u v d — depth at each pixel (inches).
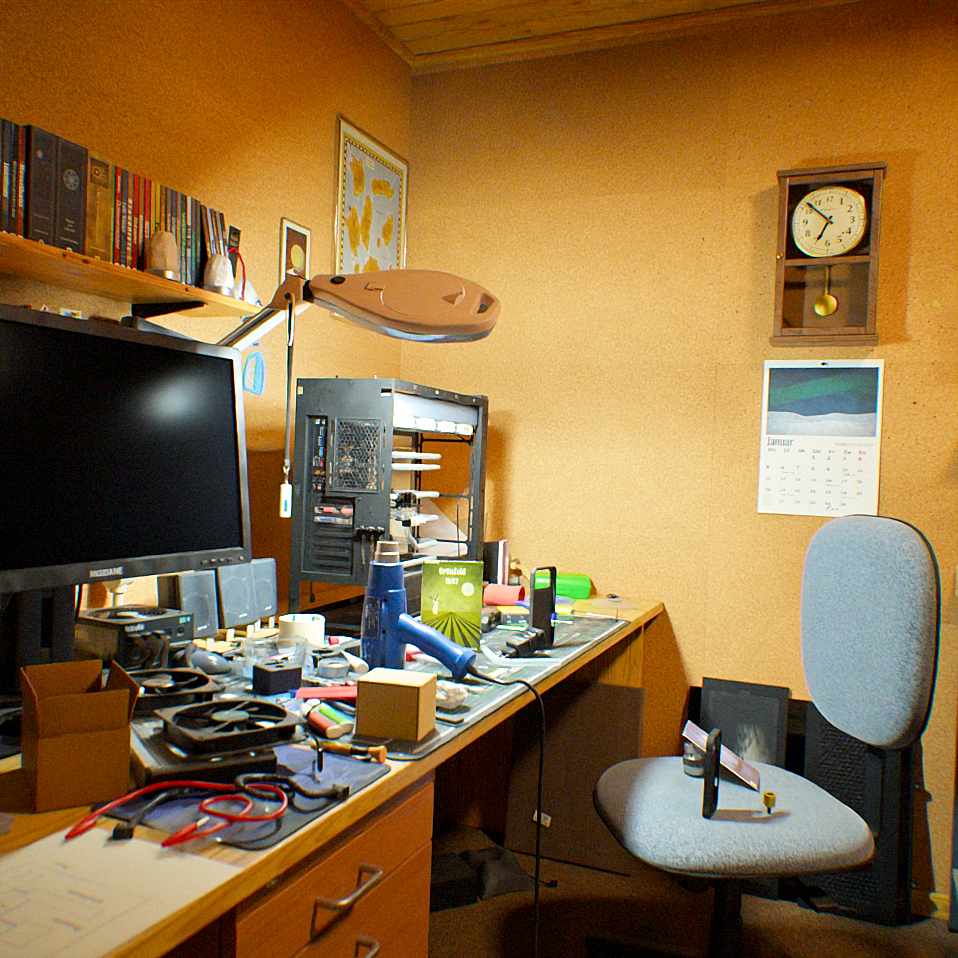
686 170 101.85
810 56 96.86
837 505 95.65
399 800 46.40
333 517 75.22
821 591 77.48
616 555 104.96
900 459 93.54
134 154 72.55
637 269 103.98
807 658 79.38
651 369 103.38
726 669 100.22
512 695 58.03
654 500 103.26
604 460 105.50
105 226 62.84
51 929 28.12
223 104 82.19
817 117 96.59
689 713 101.02
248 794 37.99
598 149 105.73
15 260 57.50
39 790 36.97
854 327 91.60
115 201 63.91
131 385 53.38
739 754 97.73
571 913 89.57
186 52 77.55
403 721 48.13
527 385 109.13
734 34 99.86
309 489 75.95
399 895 46.87
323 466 75.48
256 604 74.09
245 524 61.16
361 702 48.72
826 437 96.12
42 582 46.87
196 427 57.93
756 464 98.98
